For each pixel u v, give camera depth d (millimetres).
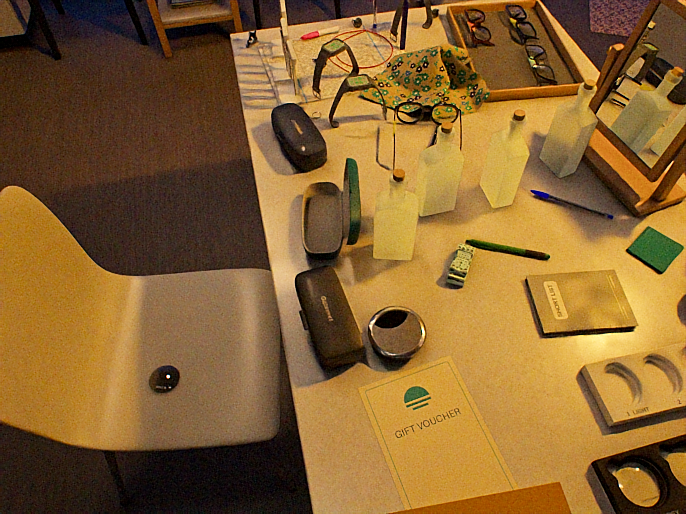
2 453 1448
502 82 1164
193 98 2330
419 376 775
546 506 595
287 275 881
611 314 822
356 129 1090
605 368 769
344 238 925
